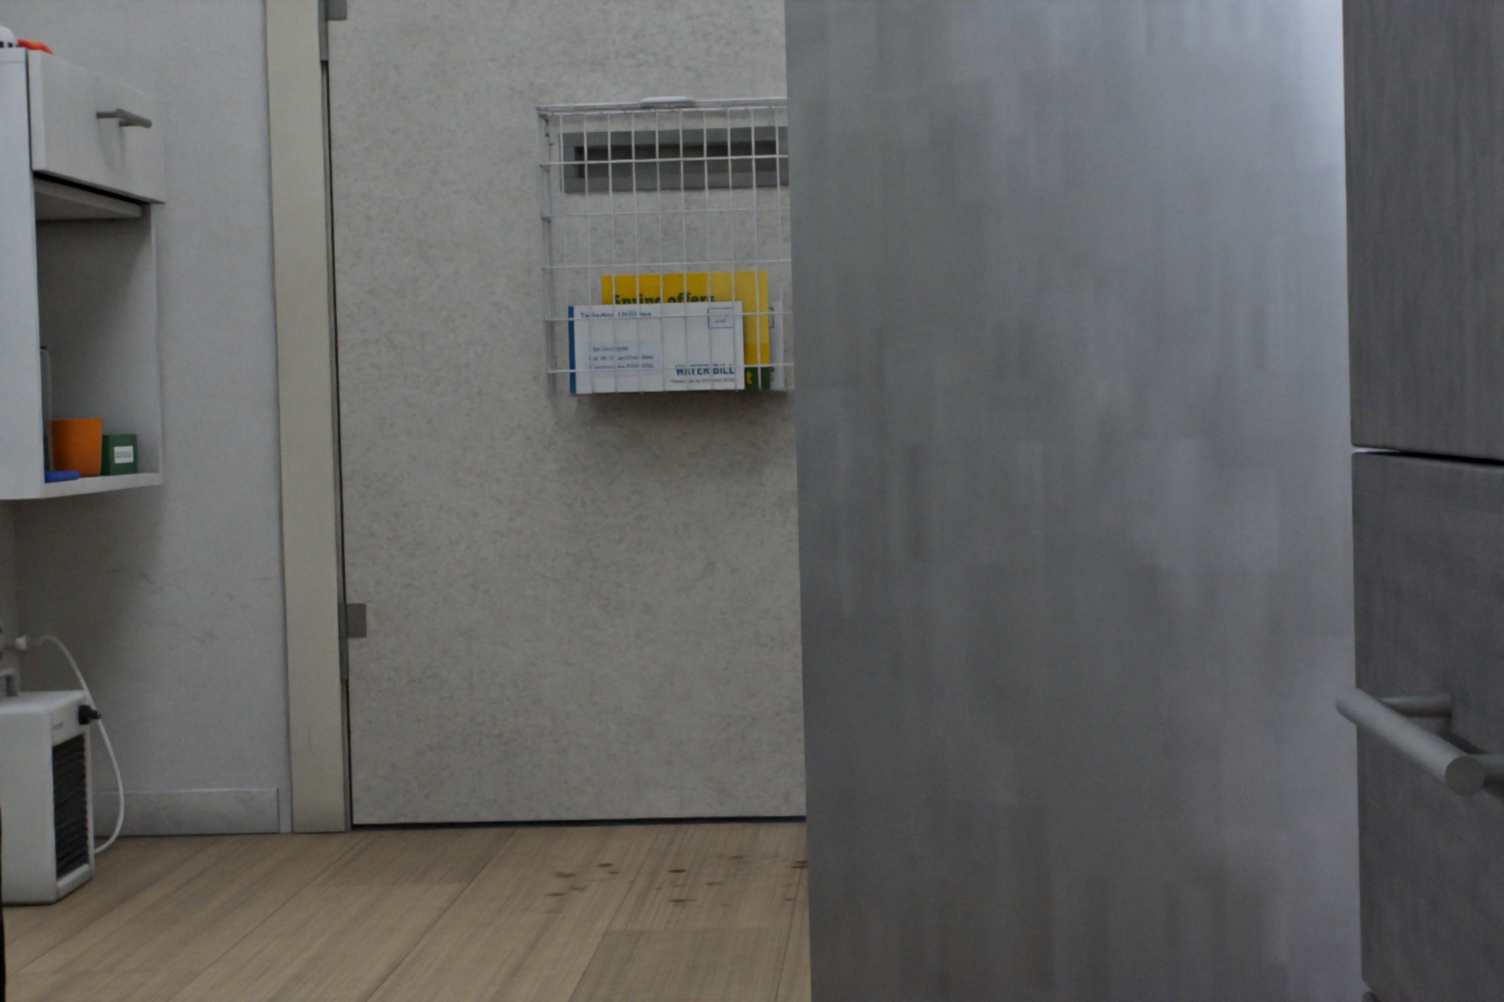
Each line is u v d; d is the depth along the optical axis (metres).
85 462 3.381
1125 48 1.550
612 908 3.054
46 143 3.069
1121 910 1.578
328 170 3.648
